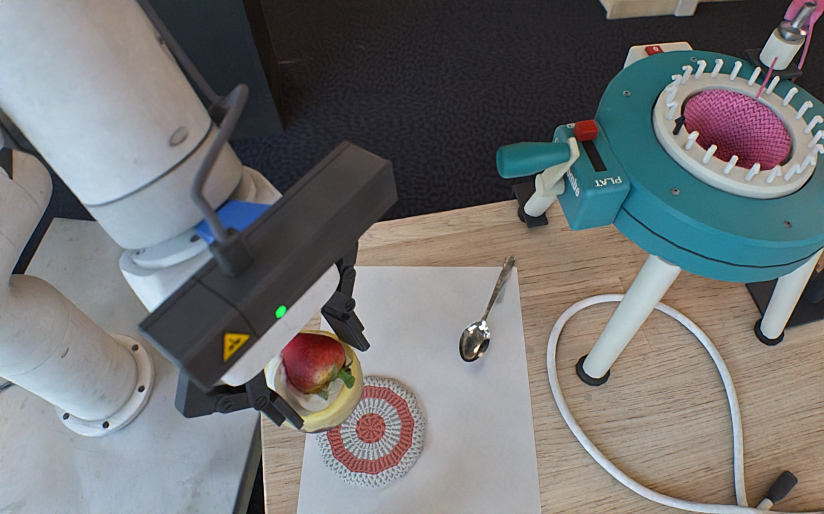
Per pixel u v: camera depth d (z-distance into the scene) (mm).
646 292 406
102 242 705
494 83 1846
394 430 473
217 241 192
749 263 355
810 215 346
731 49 1940
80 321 492
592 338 523
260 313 207
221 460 550
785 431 466
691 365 505
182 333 191
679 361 507
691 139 360
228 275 205
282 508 446
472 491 450
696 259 369
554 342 513
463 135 1716
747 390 489
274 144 1713
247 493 565
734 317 530
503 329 529
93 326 520
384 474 454
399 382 502
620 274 561
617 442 469
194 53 1438
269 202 288
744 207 351
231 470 545
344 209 222
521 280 560
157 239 242
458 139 1707
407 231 598
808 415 472
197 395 305
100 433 557
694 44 1953
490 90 1827
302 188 230
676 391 492
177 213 238
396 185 1610
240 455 553
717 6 2098
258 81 1558
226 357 202
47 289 452
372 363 513
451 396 494
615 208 383
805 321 519
